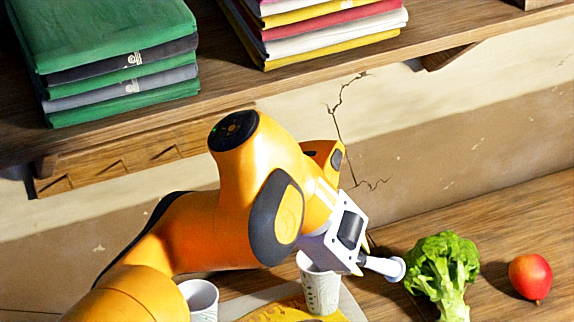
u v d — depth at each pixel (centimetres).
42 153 166.0
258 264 145.4
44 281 214.8
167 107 170.3
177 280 226.1
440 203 239.5
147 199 212.7
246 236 143.1
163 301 126.5
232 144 145.4
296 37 173.7
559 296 220.0
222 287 226.0
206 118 205.6
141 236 146.9
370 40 178.1
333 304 216.4
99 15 168.8
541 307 218.2
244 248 143.8
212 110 172.3
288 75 174.5
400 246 231.9
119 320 122.0
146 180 210.3
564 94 234.8
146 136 203.1
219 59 178.4
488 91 227.1
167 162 207.7
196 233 146.8
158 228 148.0
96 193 208.0
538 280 215.8
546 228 233.6
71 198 206.6
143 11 168.6
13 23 169.5
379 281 225.2
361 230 162.2
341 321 216.4
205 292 211.1
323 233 159.0
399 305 220.4
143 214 214.3
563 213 236.5
